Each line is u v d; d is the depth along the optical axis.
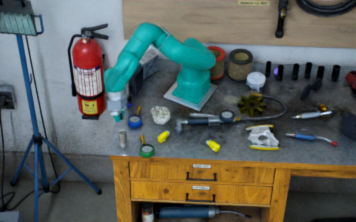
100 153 4.012
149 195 3.274
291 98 3.315
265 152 3.088
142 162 3.128
